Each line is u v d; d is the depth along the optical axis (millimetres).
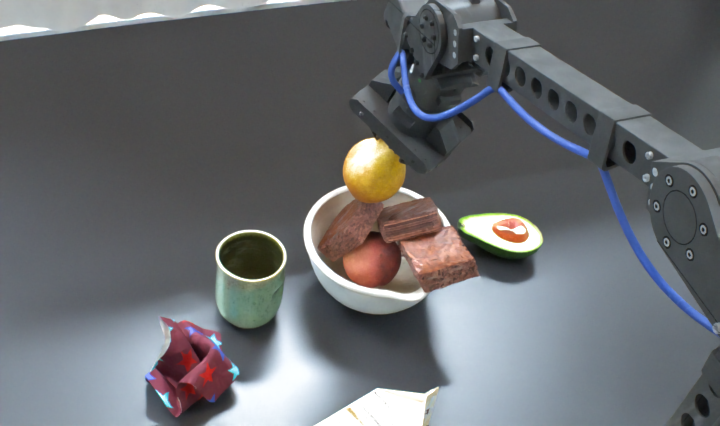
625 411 1284
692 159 763
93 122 1531
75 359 1242
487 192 1525
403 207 1331
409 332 1332
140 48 1661
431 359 1307
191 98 1592
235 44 1695
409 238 1302
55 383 1215
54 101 1552
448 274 1262
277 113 1591
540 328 1361
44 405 1192
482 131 1618
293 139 1555
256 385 1249
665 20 1897
